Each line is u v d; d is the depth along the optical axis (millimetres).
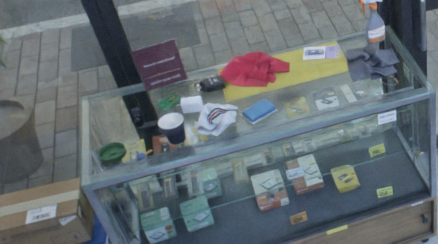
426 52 2984
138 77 2596
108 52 2483
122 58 2520
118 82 2575
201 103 2270
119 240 2198
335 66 2475
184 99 2253
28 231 2305
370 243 2789
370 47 2506
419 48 2924
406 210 2748
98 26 2406
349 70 2450
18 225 2280
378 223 2727
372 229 2736
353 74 2432
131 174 2051
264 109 2235
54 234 2352
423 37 2845
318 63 2493
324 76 2426
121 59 2521
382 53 2529
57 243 2382
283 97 2330
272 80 2395
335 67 2470
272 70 2433
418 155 2506
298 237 2551
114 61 2515
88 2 2338
